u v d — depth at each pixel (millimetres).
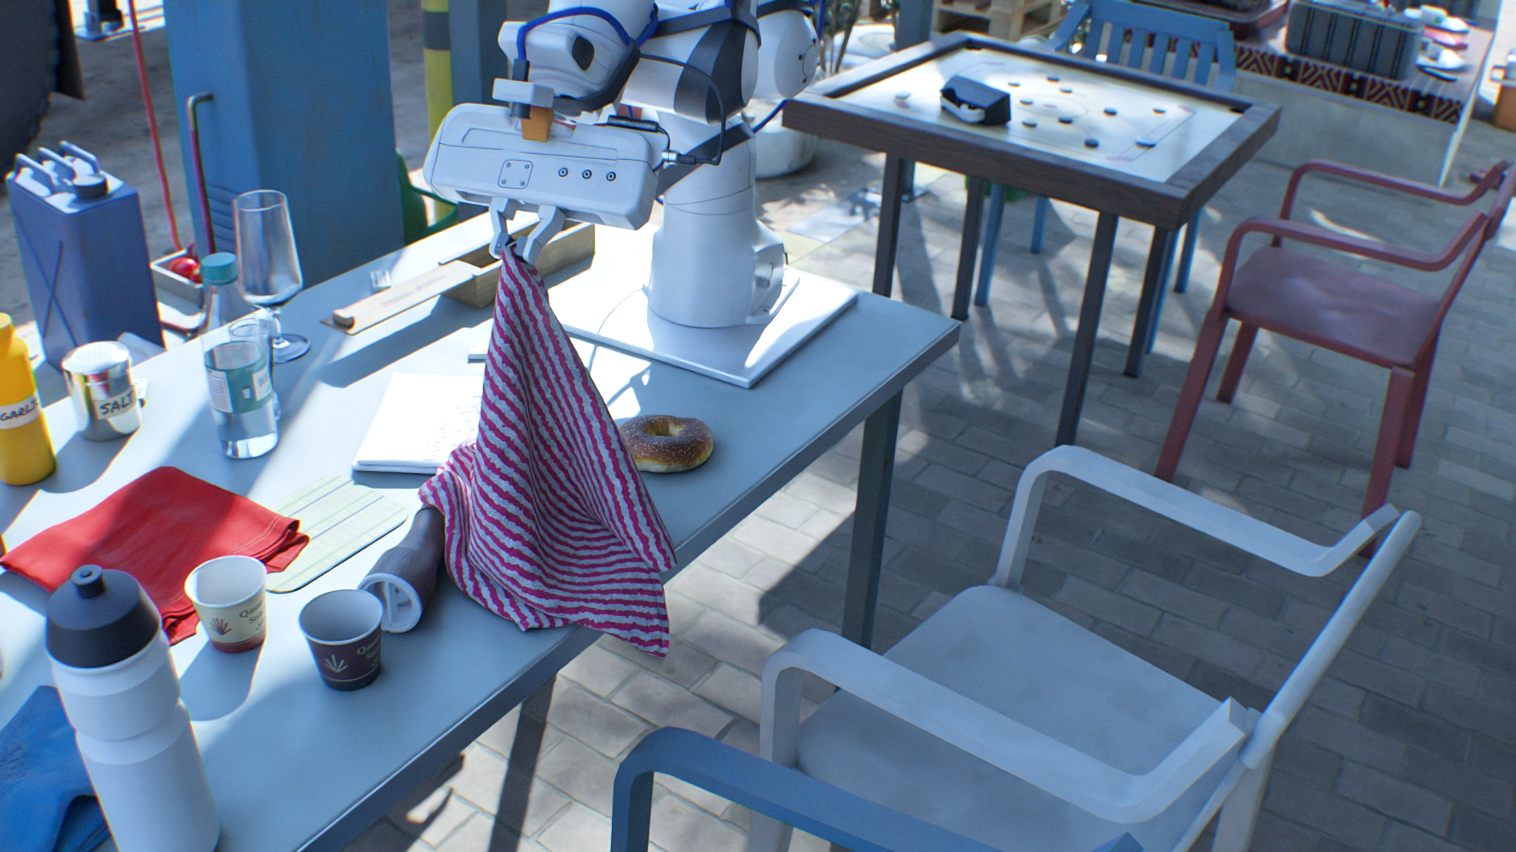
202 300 2880
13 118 3679
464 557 1120
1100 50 5007
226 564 1035
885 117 2518
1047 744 1127
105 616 708
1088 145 2513
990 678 1535
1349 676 2221
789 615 2295
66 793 815
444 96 3188
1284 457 2876
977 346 3257
